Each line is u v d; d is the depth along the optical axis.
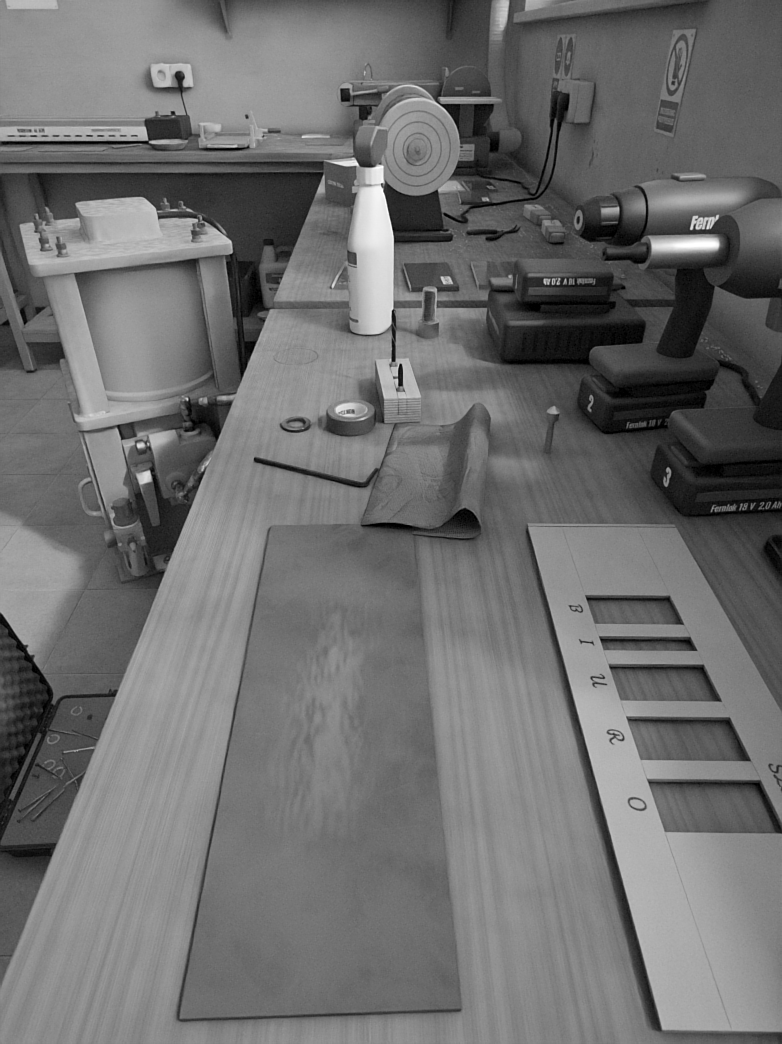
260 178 3.217
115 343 1.610
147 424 1.721
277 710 0.419
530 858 0.347
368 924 0.318
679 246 0.483
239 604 0.503
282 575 0.525
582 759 0.394
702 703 0.421
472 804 0.371
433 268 1.220
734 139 0.972
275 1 2.833
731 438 0.562
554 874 0.340
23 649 1.405
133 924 0.321
